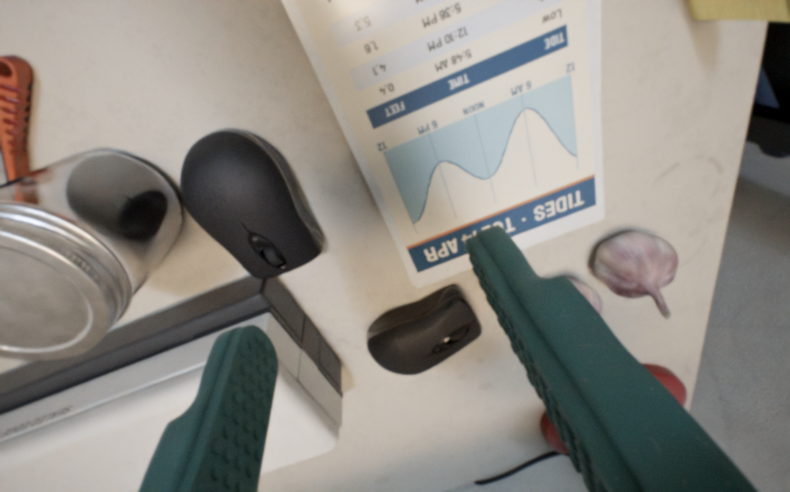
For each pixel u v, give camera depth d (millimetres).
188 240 237
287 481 430
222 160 183
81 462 221
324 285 272
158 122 196
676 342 367
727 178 261
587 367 55
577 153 231
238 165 184
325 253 256
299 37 178
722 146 246
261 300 230
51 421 225
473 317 277
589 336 59
